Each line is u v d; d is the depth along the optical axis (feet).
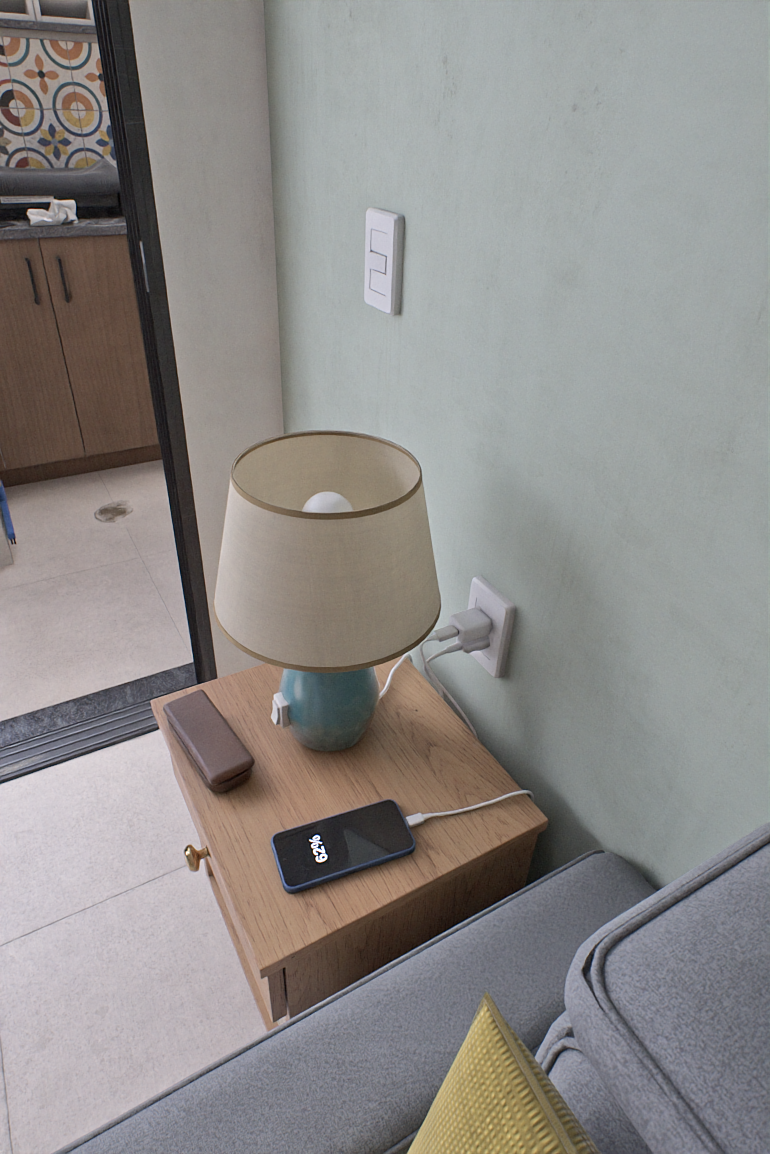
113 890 4.415
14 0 7.730
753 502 1.824
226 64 3.511
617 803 2.625
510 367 2.529
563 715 2.781
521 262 2.345
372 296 3.167
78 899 4.357
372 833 2.644
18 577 7.162
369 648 2.388
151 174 3.599
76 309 7.903
